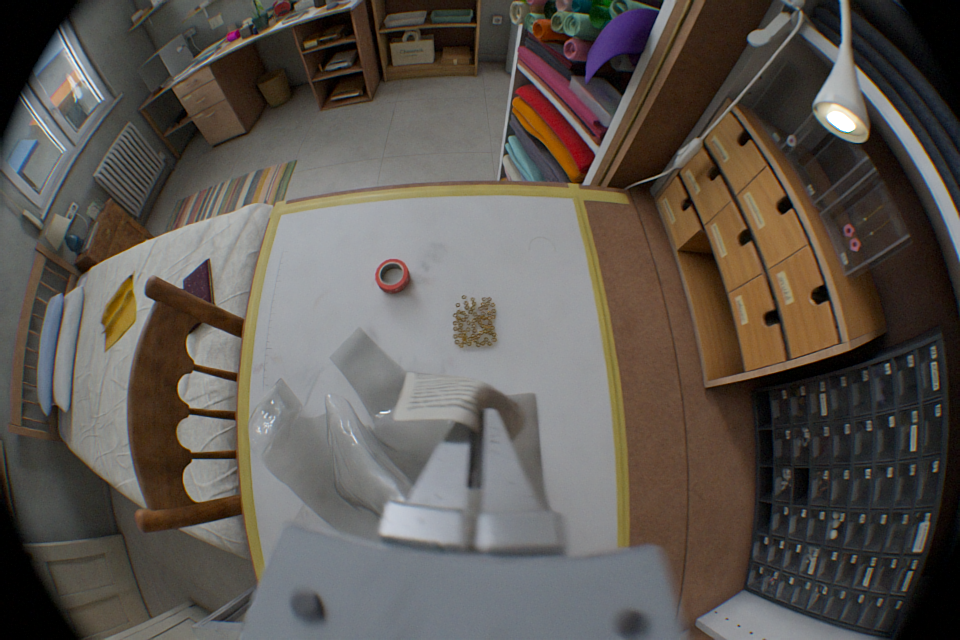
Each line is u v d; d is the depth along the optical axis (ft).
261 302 1.167
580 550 0.948
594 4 0.929
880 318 0.520
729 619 0.653
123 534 1.718
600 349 1.213
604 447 1.089
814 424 0.741
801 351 0.652
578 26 0.985
